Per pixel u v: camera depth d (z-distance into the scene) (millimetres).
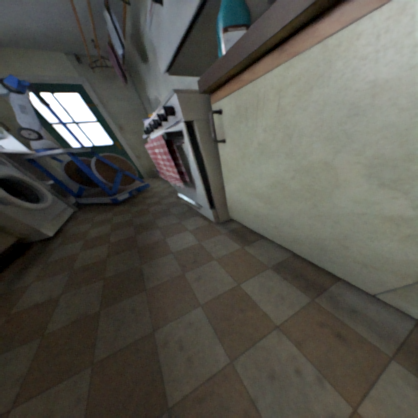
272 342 334
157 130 663
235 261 576
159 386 292
